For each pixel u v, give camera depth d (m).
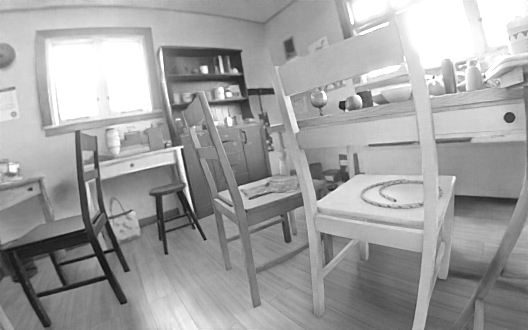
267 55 3.076
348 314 0.699
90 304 0.903
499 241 0.775
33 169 1.477
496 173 1.075
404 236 0.469
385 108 0.768
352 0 1.981
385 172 1.754
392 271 0.862
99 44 1.792
